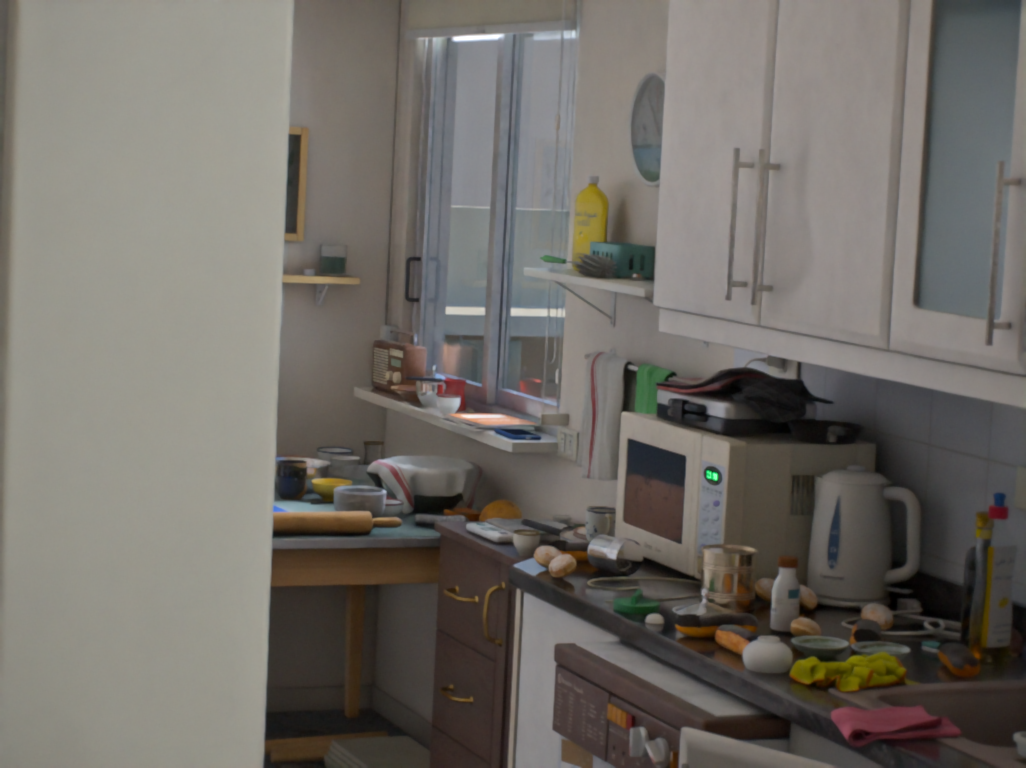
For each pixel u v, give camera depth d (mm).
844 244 4237
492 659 5713
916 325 4020
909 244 4042
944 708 3909
